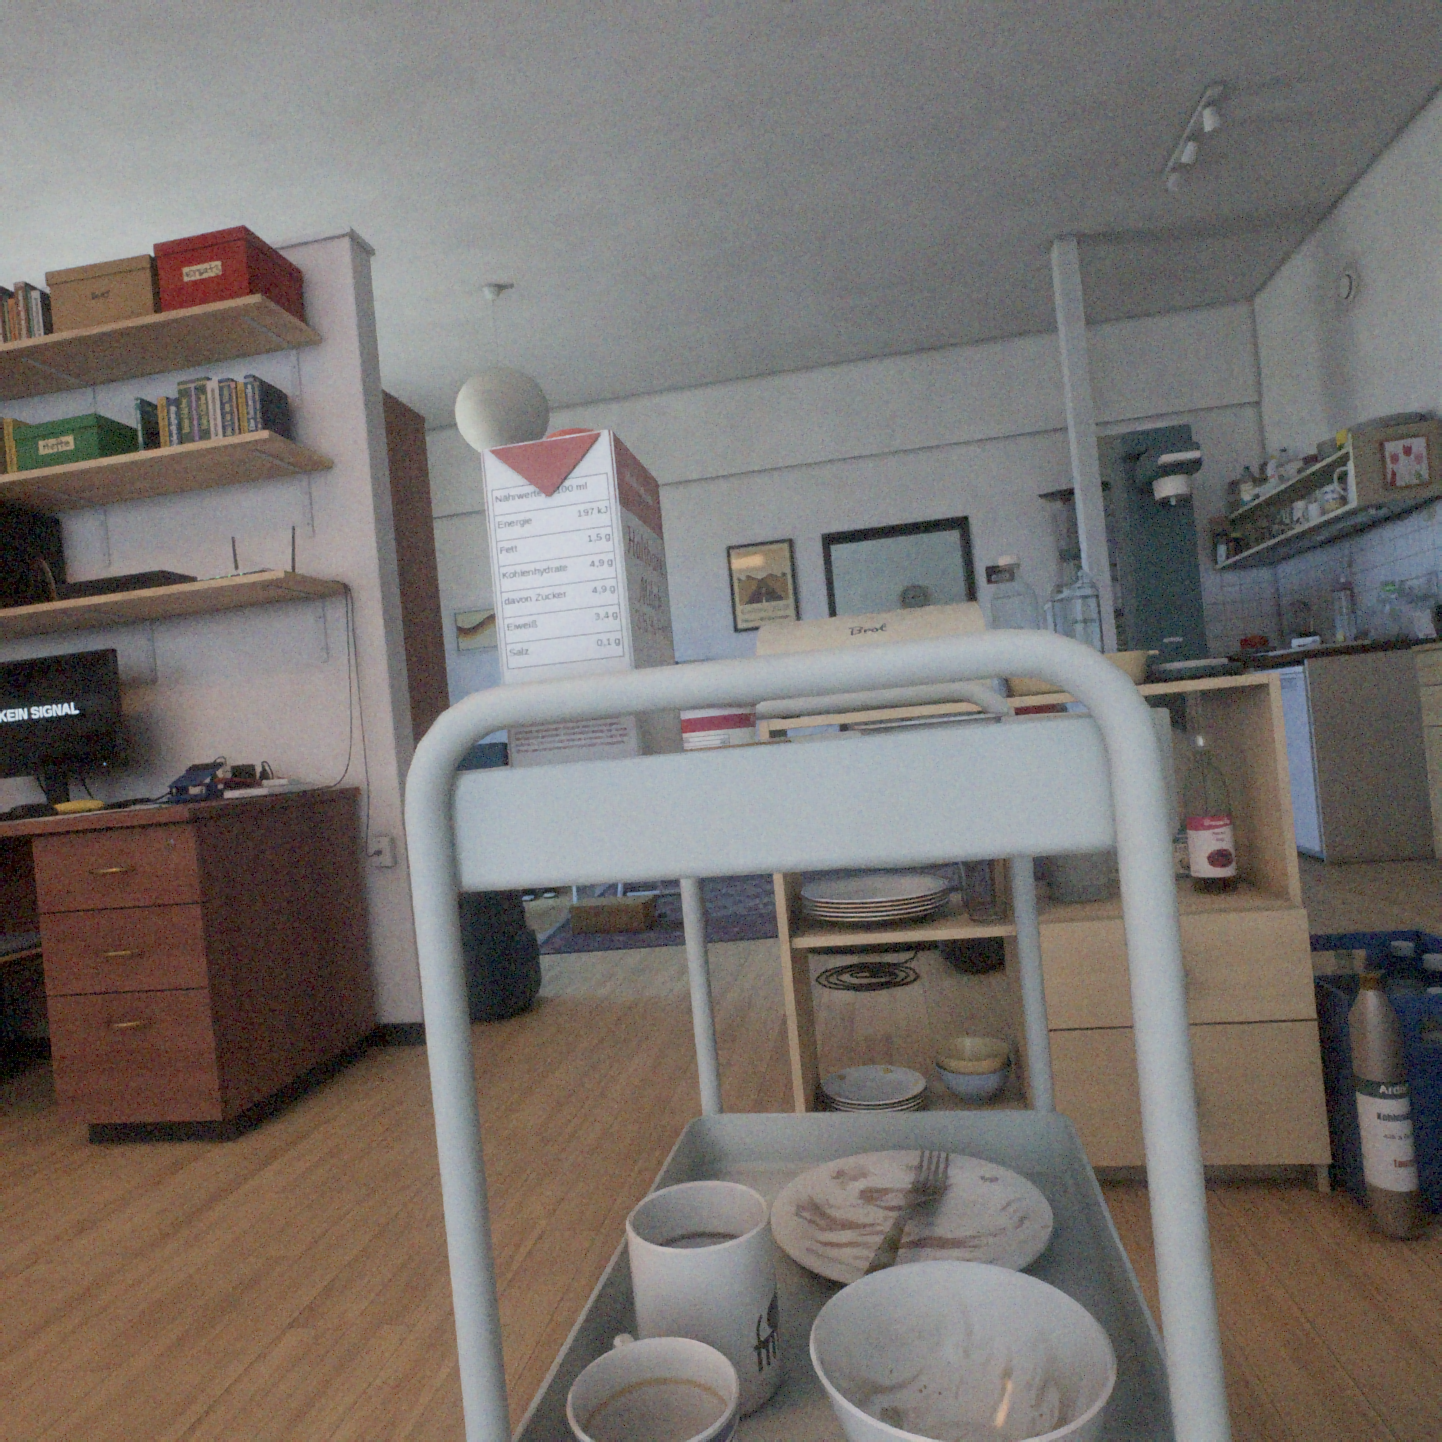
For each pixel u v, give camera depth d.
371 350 2.784
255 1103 2.177
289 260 2.746
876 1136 0.792
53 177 3.538
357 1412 1.170
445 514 6.572
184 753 2.830
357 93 3.244
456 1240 0.387
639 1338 0.535
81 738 2.617
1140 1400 0.502
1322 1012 1.489
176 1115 2.060
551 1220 1.608
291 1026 2.303
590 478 0.404
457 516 6.589
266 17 2.891
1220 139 4.011
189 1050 2.052
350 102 3.284
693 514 6.301
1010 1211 0.679
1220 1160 1.479
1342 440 4.366
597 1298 0.564
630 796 0.381
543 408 4.604
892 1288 0.522
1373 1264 1.283
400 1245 1.569
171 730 2.836
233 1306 1.432
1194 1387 0.330
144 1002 2.069
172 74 3.085
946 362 5.975
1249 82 3.659
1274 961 1.461
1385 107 3.916
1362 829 4.059
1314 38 3.455
